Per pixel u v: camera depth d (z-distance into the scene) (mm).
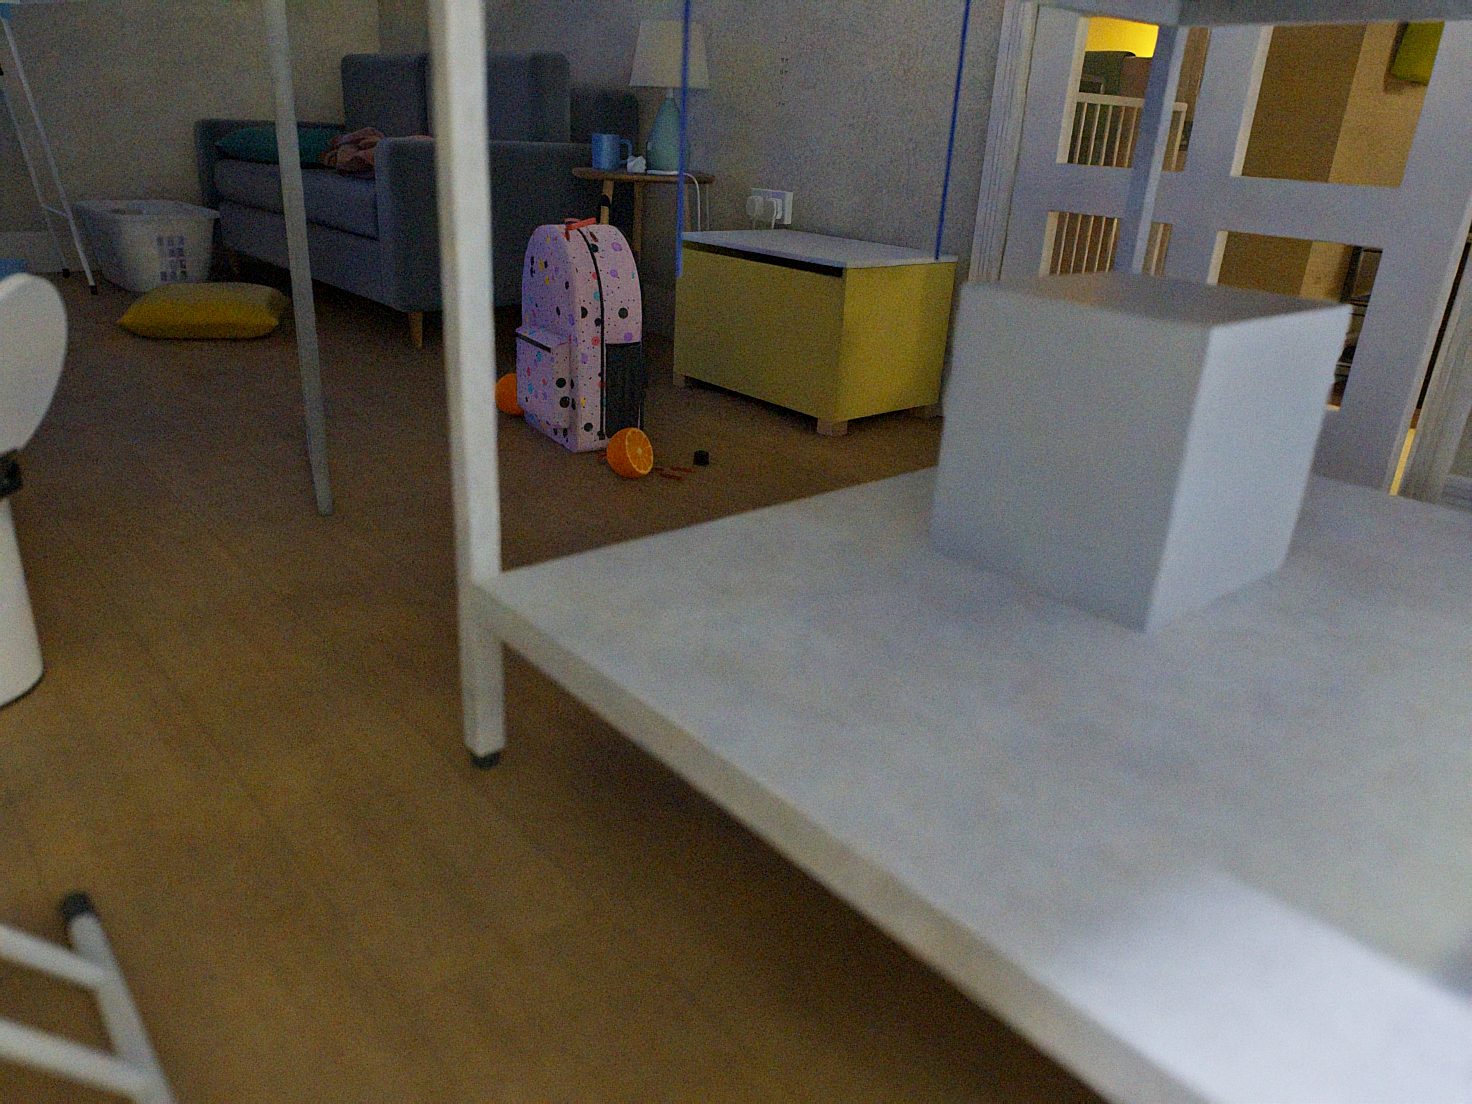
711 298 2683
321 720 1232
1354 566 1218
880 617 1029
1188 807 759
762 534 1221
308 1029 822
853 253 2469
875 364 2478
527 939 922
